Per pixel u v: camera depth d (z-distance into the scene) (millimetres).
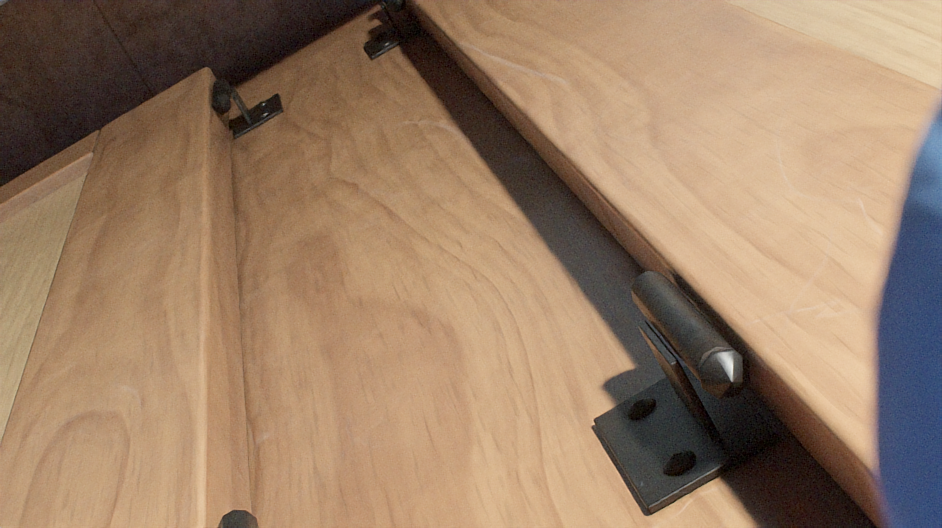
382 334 453
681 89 427
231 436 408
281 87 865
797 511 274
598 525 304
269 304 533
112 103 996
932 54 382
